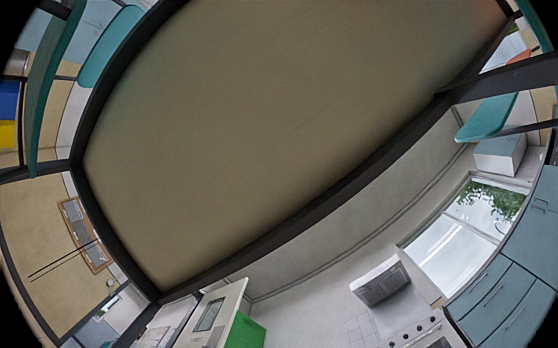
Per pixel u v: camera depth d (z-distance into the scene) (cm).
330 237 255.2
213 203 35.8
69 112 101.1
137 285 37.4
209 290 234.7
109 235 39.0
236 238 36.7
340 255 259.4
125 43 25.2
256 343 163.1
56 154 102.6
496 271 39.9
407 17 25.2
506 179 100.5
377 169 27.3
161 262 40.8
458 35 23.4
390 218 243.7
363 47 28.2
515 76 7.2
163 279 42.2
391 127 30.6
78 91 97.5
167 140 34.4
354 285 144.1
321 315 174.2
